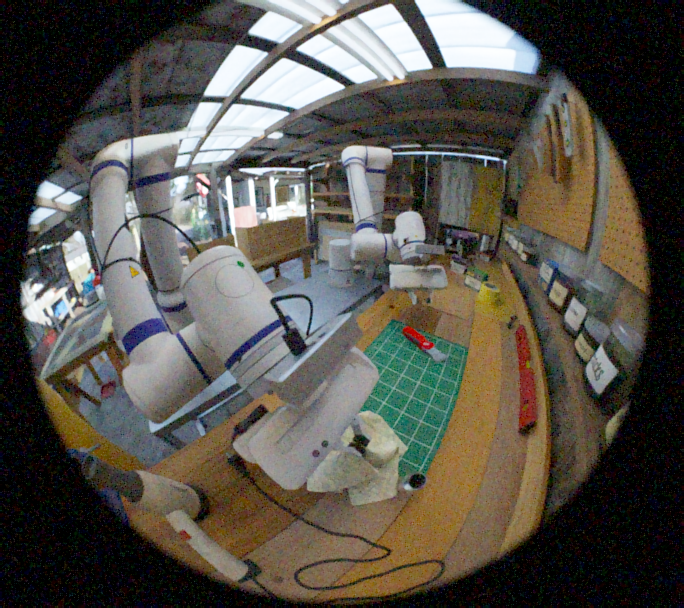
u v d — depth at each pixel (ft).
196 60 0.726
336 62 1.626
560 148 0.595
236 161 7.185
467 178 5.212
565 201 0.900
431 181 7.028
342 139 6.455
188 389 0.612
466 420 0.997
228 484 0.626
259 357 0.519
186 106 1.779
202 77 1.177
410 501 0.572
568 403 0.483
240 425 0.456
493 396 1.107
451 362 1.535
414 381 1.409
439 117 2.974
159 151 0.826
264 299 0.627
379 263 3.974
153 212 1.076
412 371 1.506
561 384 0.675
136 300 0.568
